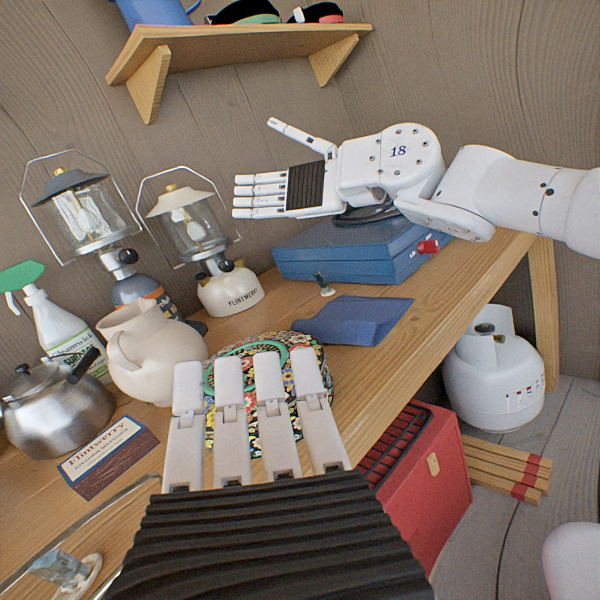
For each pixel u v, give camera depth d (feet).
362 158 1.342
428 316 1.808
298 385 0.601
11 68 2.088
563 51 2.616
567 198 0.934
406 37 3.165
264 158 3.397
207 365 1.580
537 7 2.611
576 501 2.937
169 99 2.733
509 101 2.972
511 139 3.174
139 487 1.322
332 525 0.317
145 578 0.265
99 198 2.488
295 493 0.378
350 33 3.119
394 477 2.263
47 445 1.604
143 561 0.285
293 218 3.697
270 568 0.263
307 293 2.591
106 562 1.059
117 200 2.572
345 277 2.457
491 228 1.217
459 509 2.988
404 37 3.175
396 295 2.124
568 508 2.908
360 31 3.140
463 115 3.325
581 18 2.541
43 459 1.645
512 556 2.737
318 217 3.937
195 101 2.883
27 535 1.278
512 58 2.776
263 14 2.449
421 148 1.232
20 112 2.099
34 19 2.169
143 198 2.696
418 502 2.397
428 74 3.274
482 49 2.860
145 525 0.330
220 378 0.596
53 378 1.721
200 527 0.322
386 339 1.735
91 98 2.343
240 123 3.190
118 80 2.370
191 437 0.519
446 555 2.853
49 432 1.591
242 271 2.672
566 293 3.684
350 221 2.697
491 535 2.883
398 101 3.649
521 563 2.700
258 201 1.770
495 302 4.337
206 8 2.831
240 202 1.779
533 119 2.937
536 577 2.642
